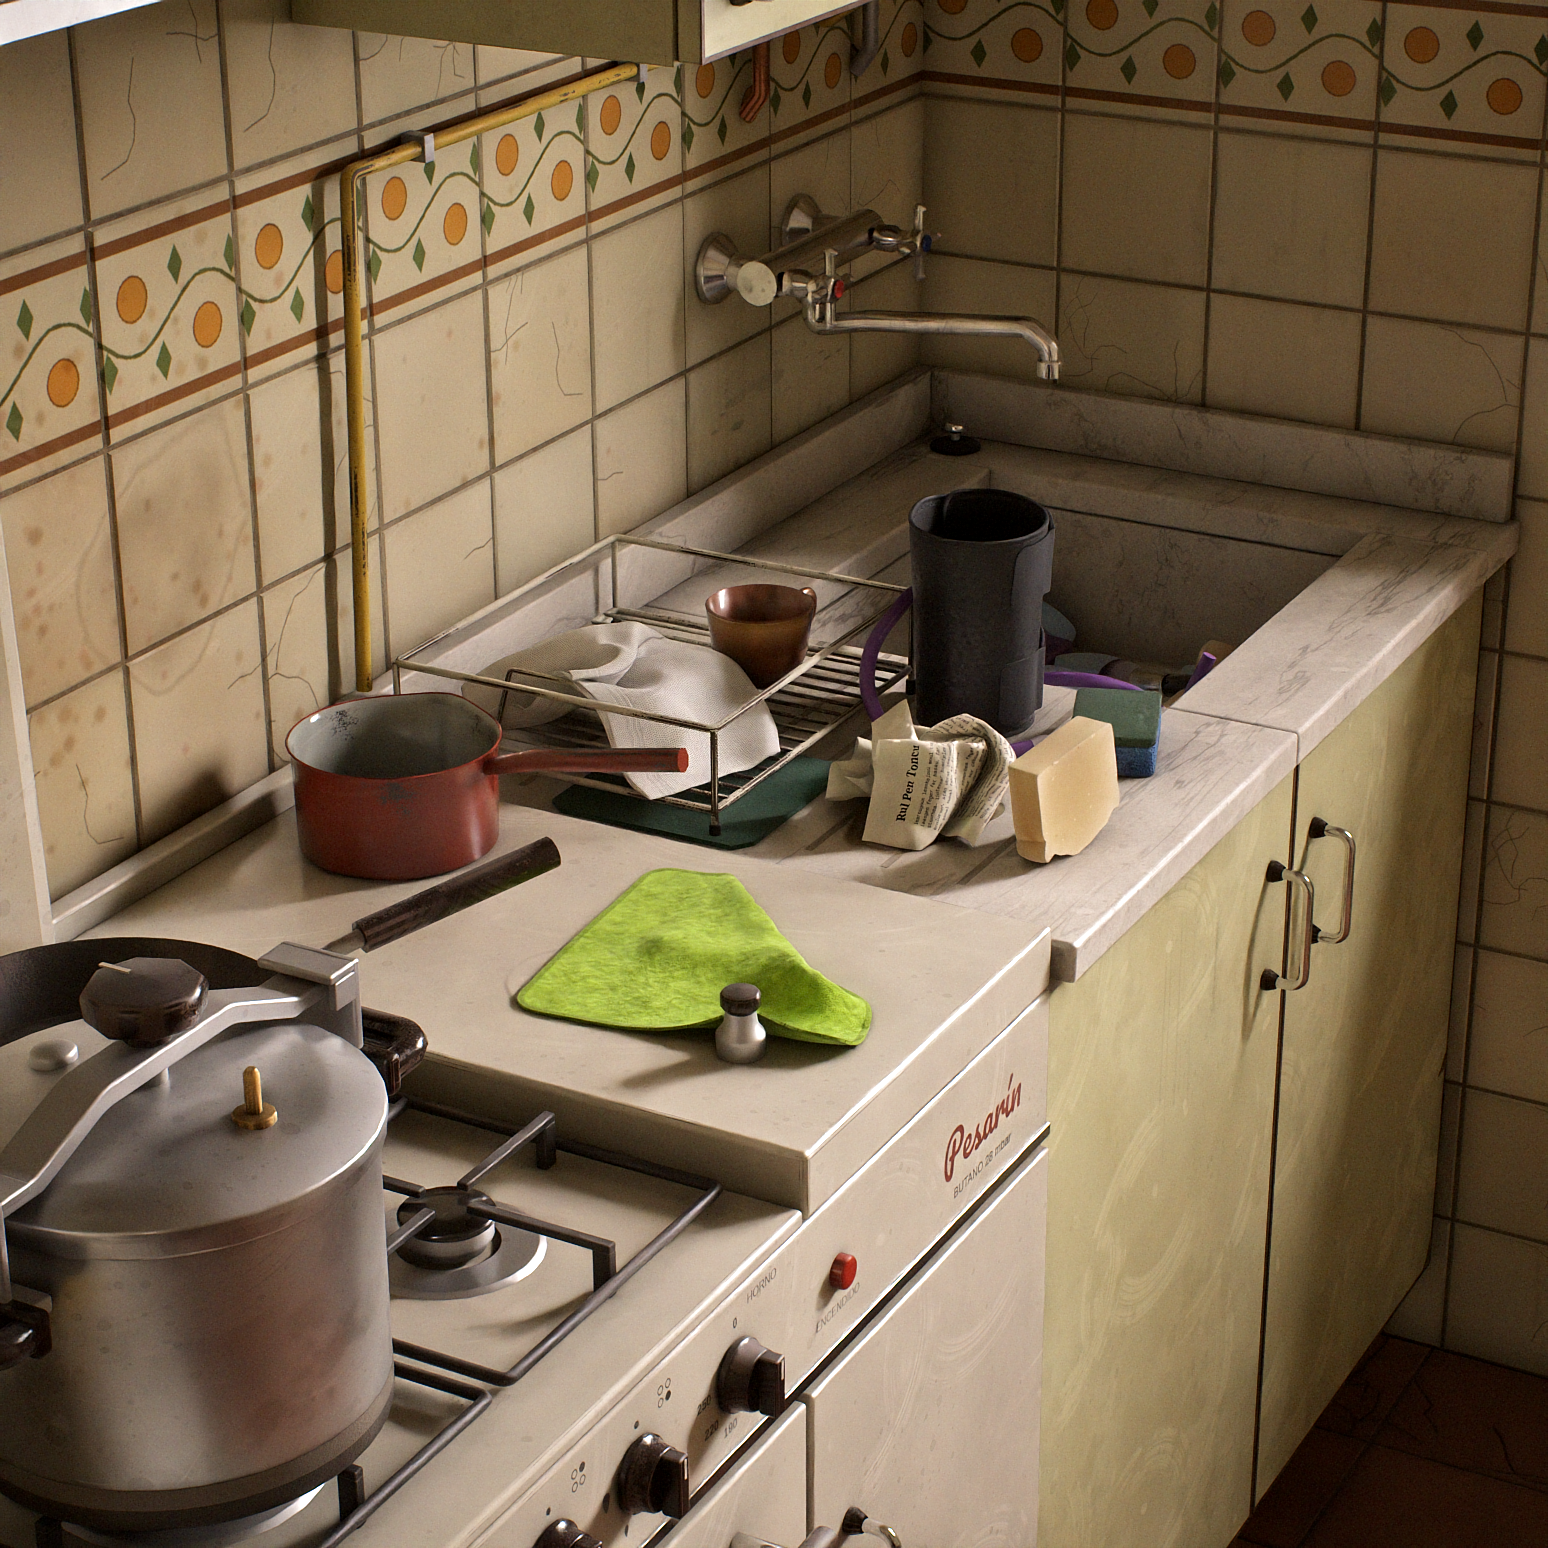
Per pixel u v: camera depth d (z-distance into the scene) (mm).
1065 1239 2476
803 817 2505
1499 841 3218
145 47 2224
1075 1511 2607
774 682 2662
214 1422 1671
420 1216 1967
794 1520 2105
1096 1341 2577
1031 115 3183
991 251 3253
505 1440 1825
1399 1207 3264
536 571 2777
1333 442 3132
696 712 2541
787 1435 2071
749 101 2918
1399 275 3067
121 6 1496
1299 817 2770
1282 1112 2879
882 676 2754
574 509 2811
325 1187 1660
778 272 2888
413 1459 1783
